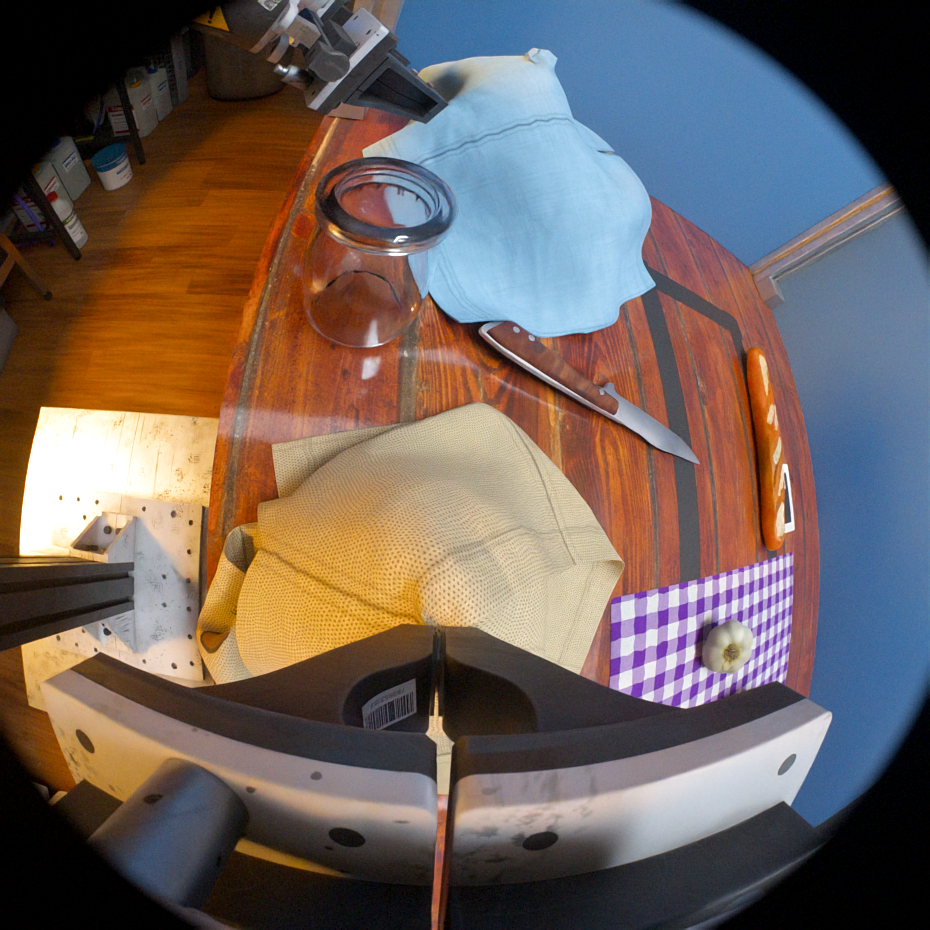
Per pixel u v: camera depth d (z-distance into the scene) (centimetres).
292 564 12.6
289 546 13.0
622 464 25.7
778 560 32.9
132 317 77.5
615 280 24.4
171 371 80.7
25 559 16.9
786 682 31.8
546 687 5.8
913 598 22.6
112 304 75.1
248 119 100.5
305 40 7.5
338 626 10.9
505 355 22.3
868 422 31.9
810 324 40.2
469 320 21.8
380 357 21.1
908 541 24.8
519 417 23.4
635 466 26.1
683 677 24.7
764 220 36.3
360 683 5.7
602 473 24.9
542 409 24.1
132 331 77.2
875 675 25.1
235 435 17.6
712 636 24.6
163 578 35.7
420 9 16.4
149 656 32.6
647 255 33.5
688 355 31.9
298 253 20.4
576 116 28.7
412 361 21.7
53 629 17.1
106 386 72.6
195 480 40.0
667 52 17.4
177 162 87.1
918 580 22.4
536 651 13.6
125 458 36.6
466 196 21.0
